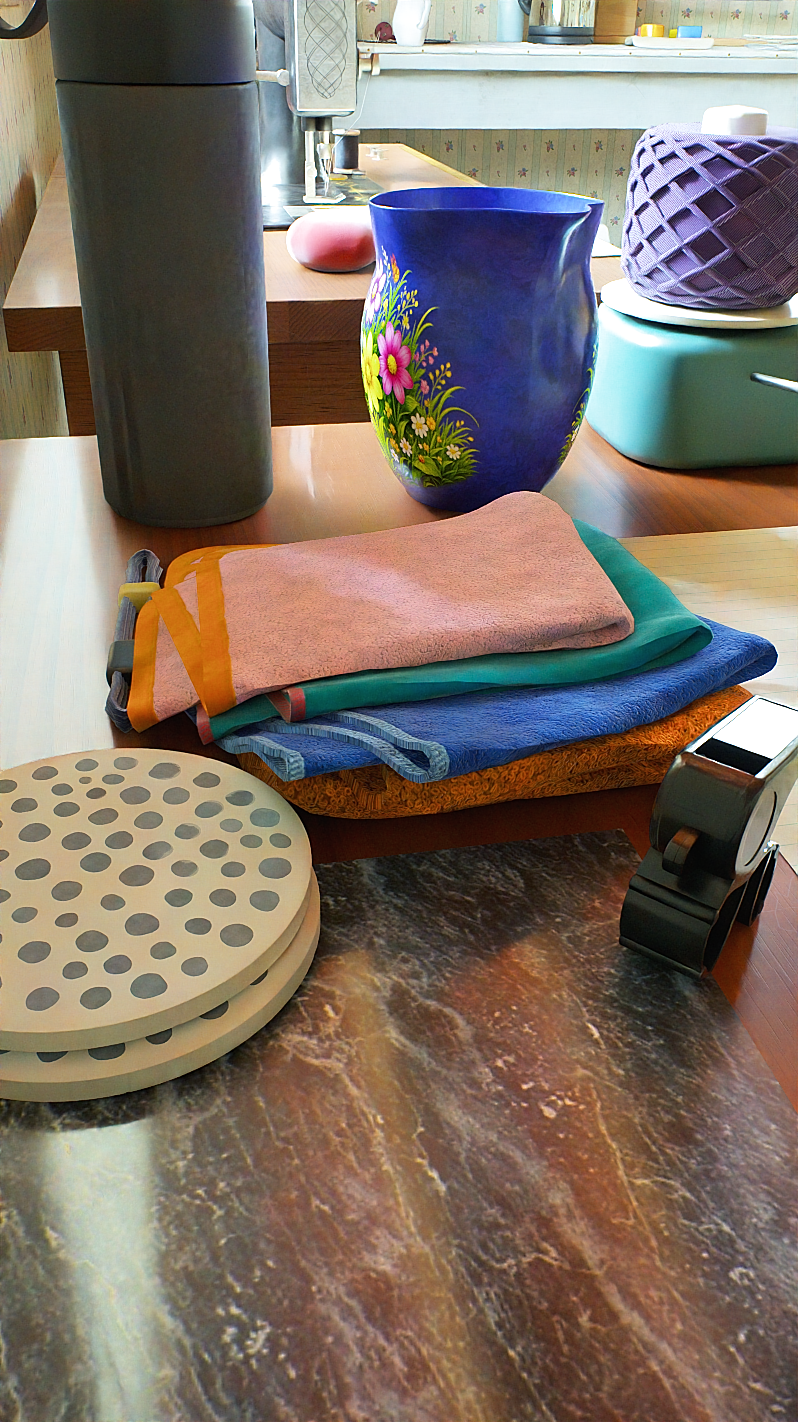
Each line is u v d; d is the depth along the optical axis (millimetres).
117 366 451
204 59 400
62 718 354
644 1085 233
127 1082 226
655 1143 222
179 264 428
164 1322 190
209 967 240
